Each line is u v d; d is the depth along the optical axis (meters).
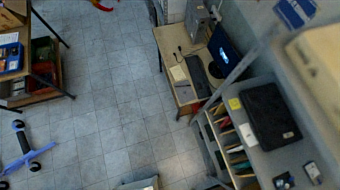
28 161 1.482
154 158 1.734
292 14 0.688
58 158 1.640
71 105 1.843
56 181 1.566
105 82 1.982
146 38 2.271
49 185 1.547
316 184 0.667
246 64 0.530
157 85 2.035
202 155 1.698
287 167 0.687
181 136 1.844
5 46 1.189
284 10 0.717
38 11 2.266
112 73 2.034
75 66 2.019
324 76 0.341
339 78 0.325
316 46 0.349
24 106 1.650
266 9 0.813
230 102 0.765
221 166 1.324
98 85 1.960
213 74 1.276
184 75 1.258
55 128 1.739
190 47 1.359
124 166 1.678
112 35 2.235
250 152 0.695
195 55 1.311
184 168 1.729
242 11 0.990
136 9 2.444
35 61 1.660
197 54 1.316
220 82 1.269
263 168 0.677
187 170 1.724
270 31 0.397
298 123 0.764
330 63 0.336
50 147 1.618
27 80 1.622
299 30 0.451
